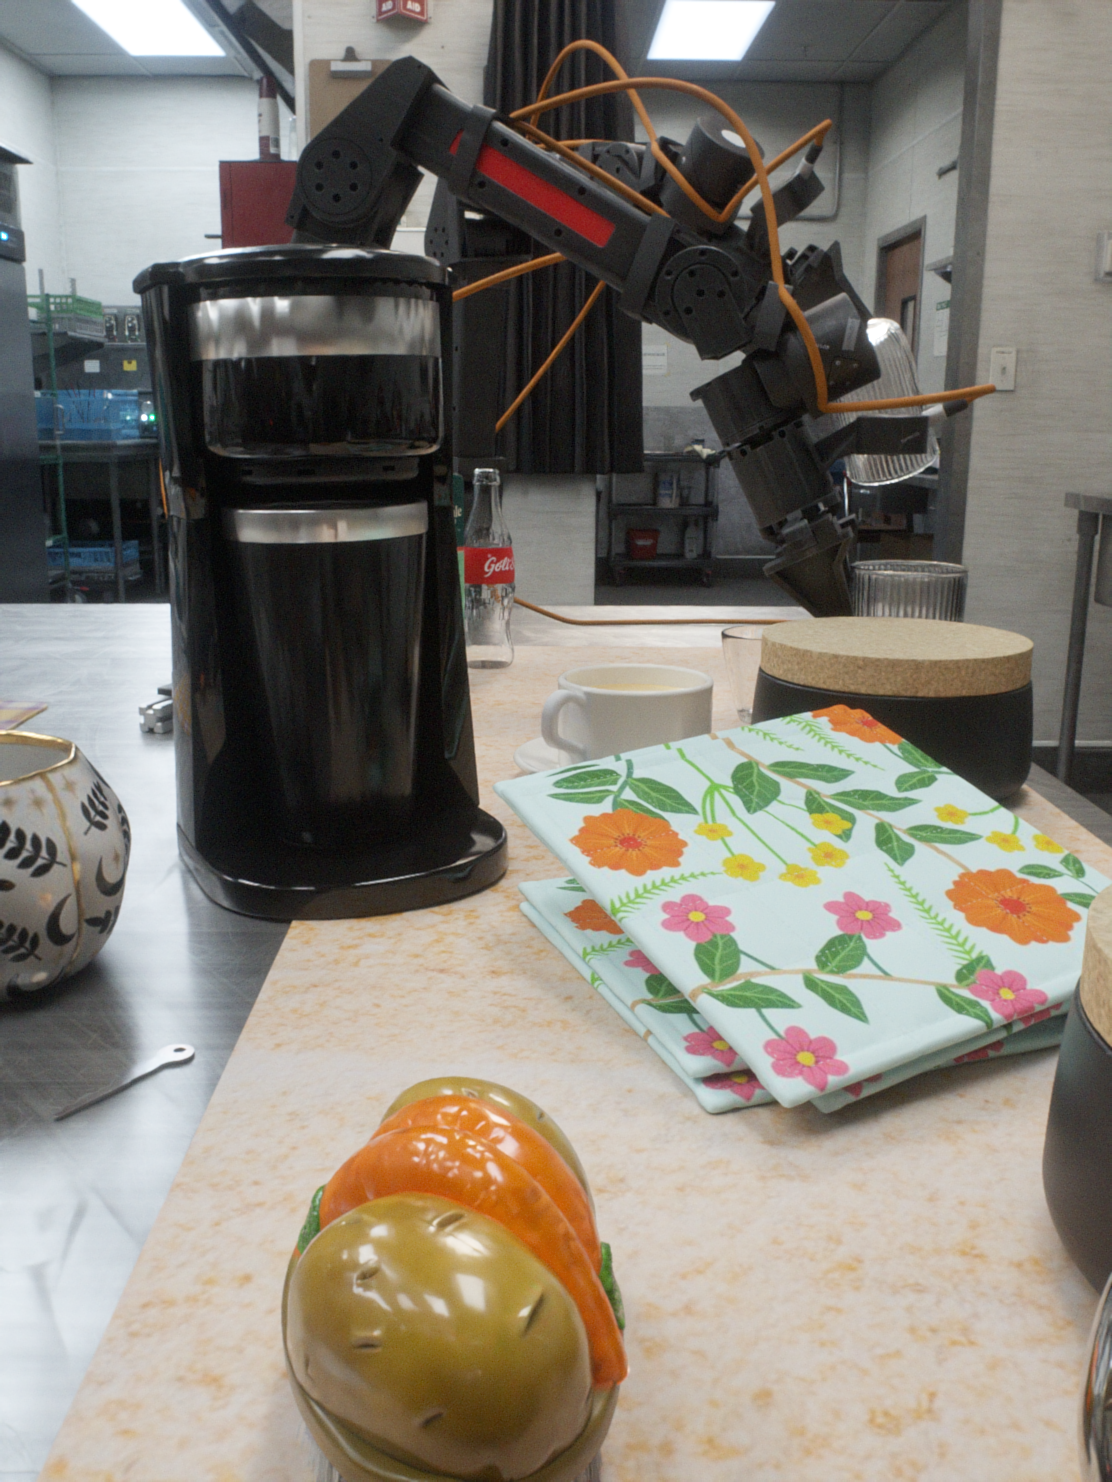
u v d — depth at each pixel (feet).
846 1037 1.450
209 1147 1.365
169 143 27.871
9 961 1.652
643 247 2.886
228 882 2.019
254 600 2.043
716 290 2.862
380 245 3.105
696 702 2.589
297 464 1.962
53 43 25.102
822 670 2.496
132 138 27.836
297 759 2.098
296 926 1.959
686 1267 1.178
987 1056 1.555
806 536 2.880
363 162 2.882
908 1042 1.451
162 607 5.229
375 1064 1.544
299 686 2.055
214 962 1.849
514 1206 0.904
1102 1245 1.068
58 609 5.163
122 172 27.989
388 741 2.120
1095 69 11.546
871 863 1.752
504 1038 1.611
